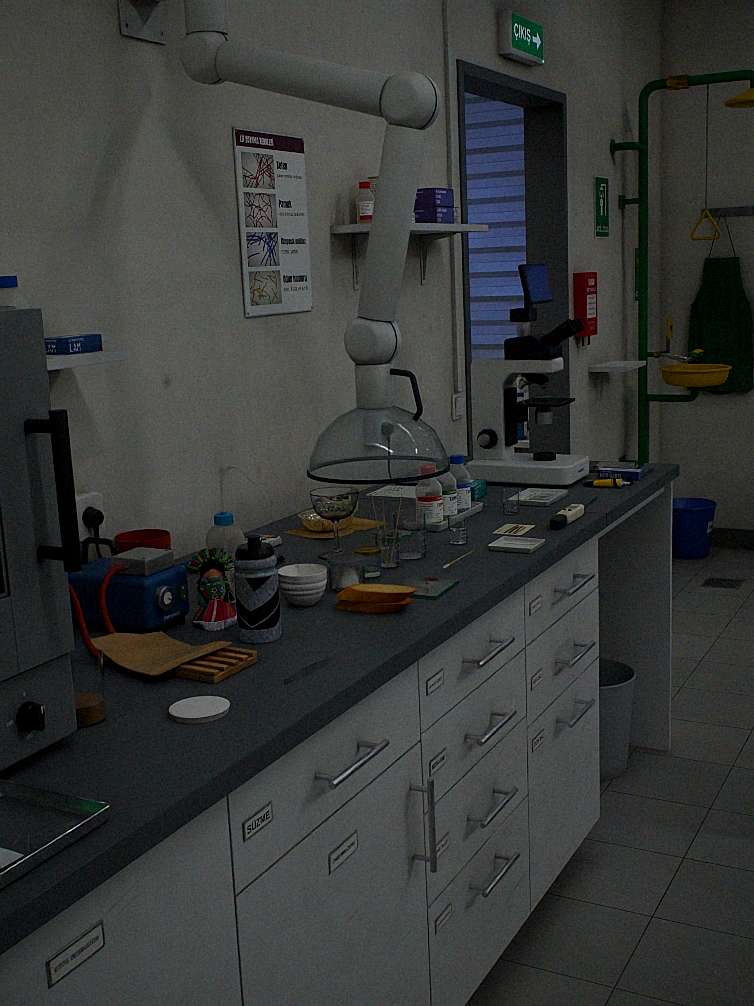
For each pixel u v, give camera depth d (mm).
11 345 1406
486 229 3540
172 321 2506
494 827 2344
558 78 4500
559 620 2627
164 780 1438
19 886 1201
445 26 3583
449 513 2804
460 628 2088
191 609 2169
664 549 3500
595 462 3538
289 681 1762
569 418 4814
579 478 3215
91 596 2040
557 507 2920
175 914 1421
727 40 5610
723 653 4478
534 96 4308
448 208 3418
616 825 3161
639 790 3362
